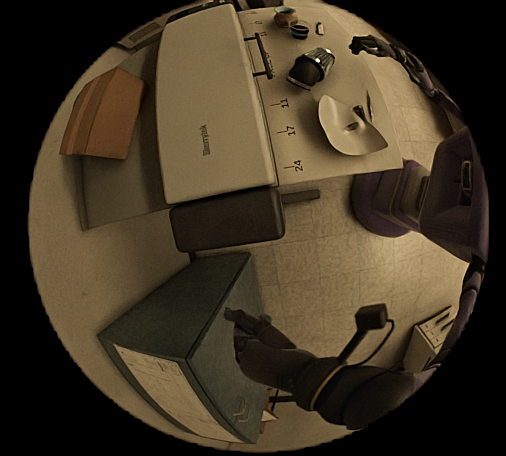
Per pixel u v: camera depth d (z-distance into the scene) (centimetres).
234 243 43.7
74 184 54.3
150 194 53.3
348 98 42.8
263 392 99.3
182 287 97.0
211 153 40.8
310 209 138.0
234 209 42.4
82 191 57.0
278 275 147.5
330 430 94.2
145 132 51.0
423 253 130.0
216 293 84.8
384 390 8.6
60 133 40.7
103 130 39.2
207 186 41.9
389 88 114.6
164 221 119.6
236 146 40.0
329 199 135.4
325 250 140.6
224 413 47.4
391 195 92.2
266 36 42.1
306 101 44.4
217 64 37.5
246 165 40.3
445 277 128.5
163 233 116.5
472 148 24.6
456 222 35.5
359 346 148.2
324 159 46.1
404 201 83.5
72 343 34.0
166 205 53.1
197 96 39.3
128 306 75.1
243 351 19.1
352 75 41.3
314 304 147.4
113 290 68.8
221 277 104.1
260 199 41.4
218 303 75.3
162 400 51.0
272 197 41.2
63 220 47.9
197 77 38.6
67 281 45.0
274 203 41.4
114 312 65.4
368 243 135.8
